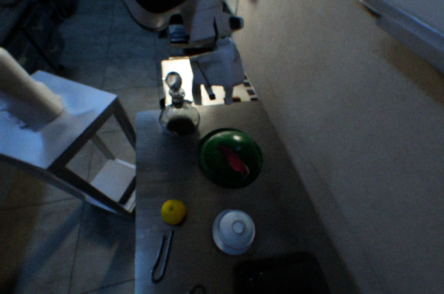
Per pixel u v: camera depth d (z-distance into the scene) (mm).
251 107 787
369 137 463
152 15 329
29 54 1508
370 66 439
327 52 548
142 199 541
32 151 603
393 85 400
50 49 1780
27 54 1487
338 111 539
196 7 341
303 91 671
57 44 1905
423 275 401
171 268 455
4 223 1305
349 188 540
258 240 505
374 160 459
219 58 361
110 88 2120
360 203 513
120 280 1177
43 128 654
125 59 2441
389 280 472
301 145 726
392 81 401
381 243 475
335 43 519
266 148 676
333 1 511
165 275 446
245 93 1000
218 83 406
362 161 490
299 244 508
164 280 441
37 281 1149
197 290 436
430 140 357
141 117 710
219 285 444
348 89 499
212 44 1856
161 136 669
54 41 1864
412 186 394
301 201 576
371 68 438
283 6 716
